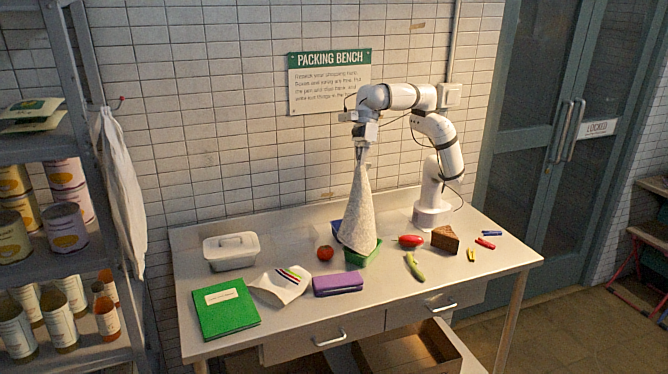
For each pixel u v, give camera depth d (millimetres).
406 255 1483
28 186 1128
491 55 1695
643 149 2314
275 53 1381
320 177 1634
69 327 1174
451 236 1494
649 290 2673
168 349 1701
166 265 1547
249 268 1427
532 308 2514
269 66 1391
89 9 1151
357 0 1408
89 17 1158
